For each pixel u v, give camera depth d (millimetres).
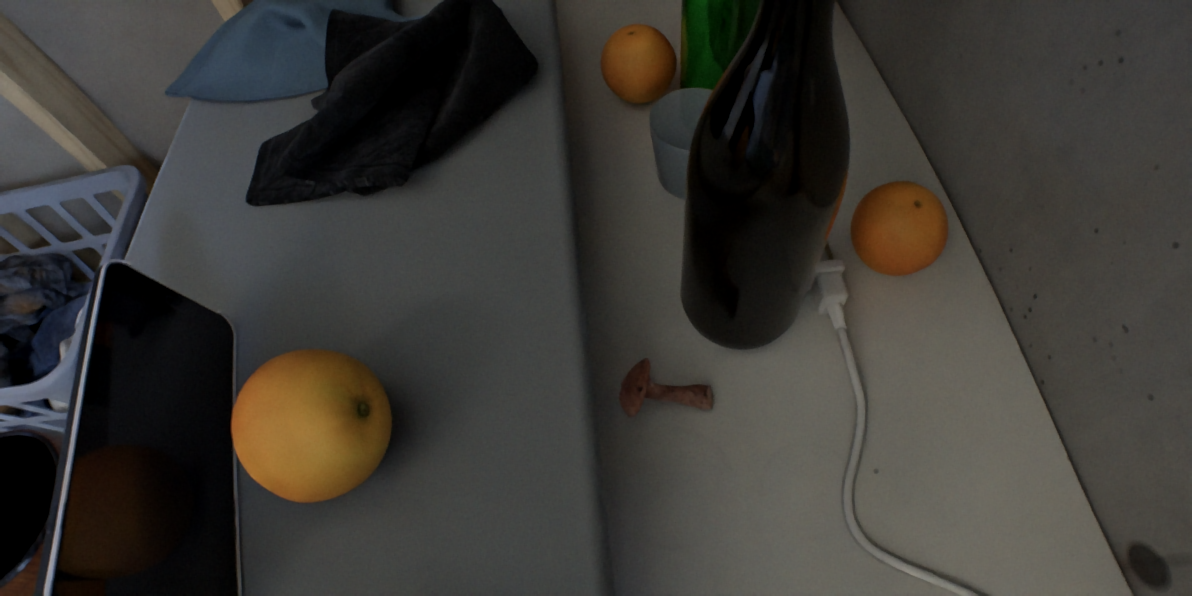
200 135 407
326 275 326
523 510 250
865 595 310
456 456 266
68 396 730
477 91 355
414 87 372
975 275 406
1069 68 301
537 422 270
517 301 305
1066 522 314
